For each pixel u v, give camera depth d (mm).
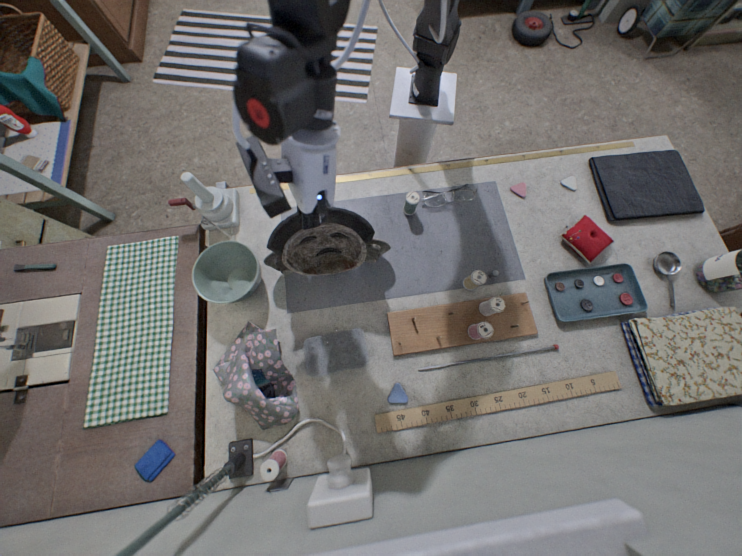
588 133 1637
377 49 1810
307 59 238
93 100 1682
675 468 352
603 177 650
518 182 665
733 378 512
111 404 525
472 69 1768
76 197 1275
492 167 676
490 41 1836
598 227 599
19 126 1272
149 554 340
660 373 516
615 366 551
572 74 1762
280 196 322
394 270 602
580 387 535
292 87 239
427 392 536
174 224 1460
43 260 604
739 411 496
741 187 1542
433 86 649
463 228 631
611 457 404
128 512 464
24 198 1249
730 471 329
